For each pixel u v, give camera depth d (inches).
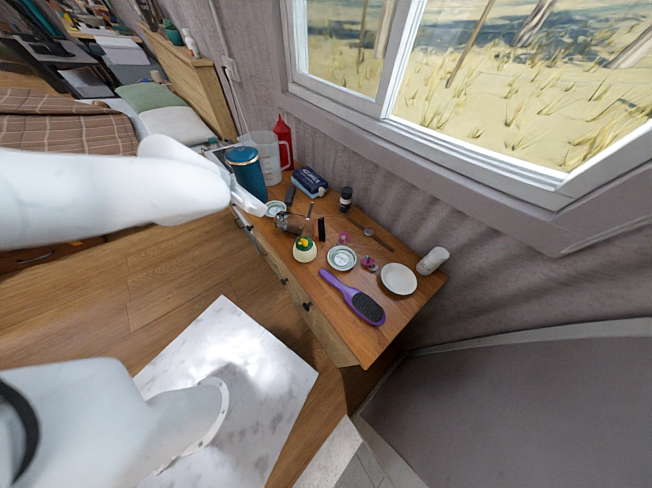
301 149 36.49
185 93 71.03
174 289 51.93
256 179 26.20
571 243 13.89
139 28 100.82
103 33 102.18
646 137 11.37
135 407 10.55
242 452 16.74
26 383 9.29
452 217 19.35
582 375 13.02
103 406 9.97
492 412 15.12
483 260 19.24
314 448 34.67
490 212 16.35
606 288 14.55
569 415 11.90
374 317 18.79
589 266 14.05
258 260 58.36
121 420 9.85
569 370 13.72
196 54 46.58
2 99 61.94
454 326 27.74
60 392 9.99
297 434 35.59
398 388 30.77
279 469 33.32
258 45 30.74
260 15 28.17
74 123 60.23
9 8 164.09
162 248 60.17
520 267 17.53
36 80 137.48
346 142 25.33
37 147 51.13
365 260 23.48
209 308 23.88
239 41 35.12
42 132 55.65
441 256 19.66
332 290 21.32
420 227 23.61
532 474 11.17
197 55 46.74
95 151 51.88
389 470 18.35
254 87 38.34
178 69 60.23
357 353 17.55
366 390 39.57
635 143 11.61
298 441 35.10
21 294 51.00
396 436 21.75
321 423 36.48
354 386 39.88
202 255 58.94
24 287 52.07
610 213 12.26
